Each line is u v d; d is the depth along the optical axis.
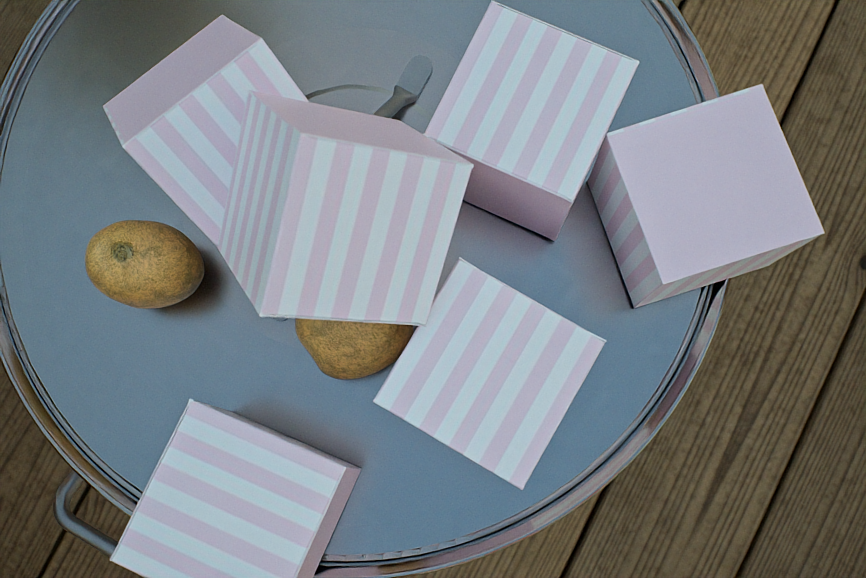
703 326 0.394
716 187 0.333
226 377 0.393
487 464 0.320
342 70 0.416
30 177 0.411
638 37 0.419
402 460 0.386
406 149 0.294
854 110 0.836
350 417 0.389
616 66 0.342
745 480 0.779
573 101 0.339
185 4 0.424
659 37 0.419
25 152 0.413
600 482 0.380
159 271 0.354
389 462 0.386
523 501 0.383
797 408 0.789
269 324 0.396
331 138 0.275
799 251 0.813
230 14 0.422
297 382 0.392
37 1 0.866
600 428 0.388
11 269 0.404
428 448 0.387
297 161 0.273
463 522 0.382
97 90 0.417
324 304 0.300
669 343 0.394
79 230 0.405
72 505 0.783
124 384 0.393
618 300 0.397
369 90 0.413
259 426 0.348
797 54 0.846
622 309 0.396
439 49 0.417
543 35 0.345
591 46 0.344
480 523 0.382
